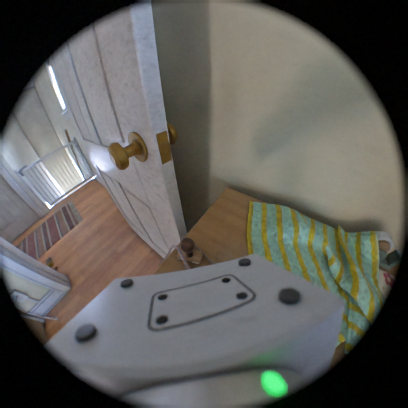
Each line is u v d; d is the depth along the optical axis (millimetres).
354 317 121
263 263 55
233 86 246
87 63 170
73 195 1694
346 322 124
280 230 261
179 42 225
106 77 174
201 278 53
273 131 262
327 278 189
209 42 200
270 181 345
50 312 621
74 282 826
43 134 2819
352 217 240
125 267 955
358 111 136
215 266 64
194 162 474
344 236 242
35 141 2686
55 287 666
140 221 706
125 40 102
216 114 315
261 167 337
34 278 526
